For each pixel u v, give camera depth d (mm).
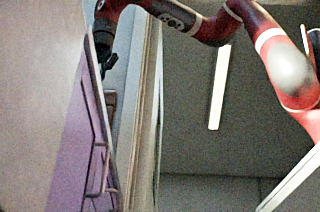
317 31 1591
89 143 983
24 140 529
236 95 4182
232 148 4927
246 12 1517
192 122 4568
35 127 567
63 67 691
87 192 957
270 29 1417
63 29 683
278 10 3350
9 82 476
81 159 908
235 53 3738
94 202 1043
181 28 1616
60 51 671
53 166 656
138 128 1753
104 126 1101
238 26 1649
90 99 952
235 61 3815
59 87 672
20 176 520
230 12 1612
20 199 522
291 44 1362
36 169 577
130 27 2020
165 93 4211
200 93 4185
